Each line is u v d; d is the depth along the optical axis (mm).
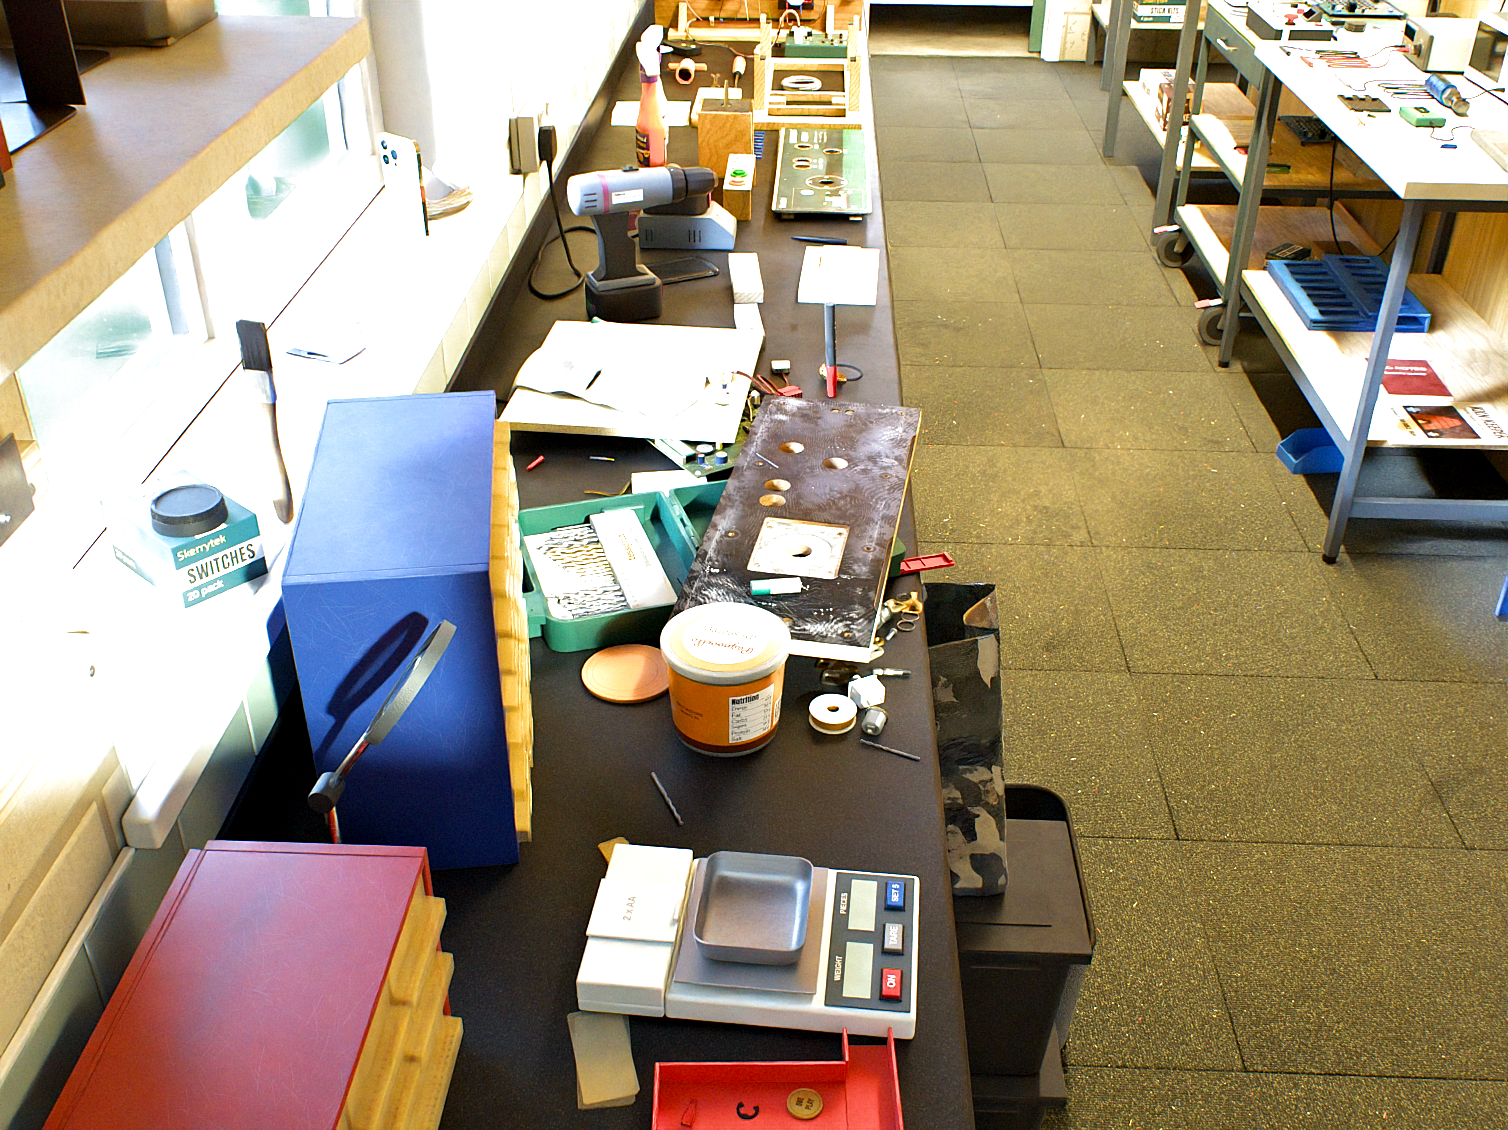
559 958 1164
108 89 635
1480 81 3495
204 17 732
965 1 7726
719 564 1557
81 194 516
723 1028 1107
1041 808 2409
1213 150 4510
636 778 1349
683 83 3453
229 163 586
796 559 1576
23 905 915
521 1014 1117
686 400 1925
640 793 1331
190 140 572
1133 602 3269
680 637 1366
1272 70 3774
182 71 662
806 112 3227
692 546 1622
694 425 1877
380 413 1322
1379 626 3196
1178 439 3940
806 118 3146
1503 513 3332
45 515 889
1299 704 2959
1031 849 1869
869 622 1467
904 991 1100
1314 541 3497
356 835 1215
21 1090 900
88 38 697
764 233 2588
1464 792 2736
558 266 2445
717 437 1863
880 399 2026
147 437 1449
